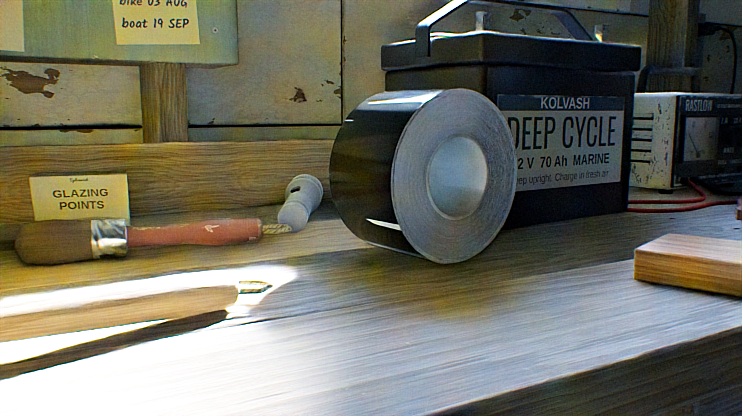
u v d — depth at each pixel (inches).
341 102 40.76
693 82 43.80
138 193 30.96
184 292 15.23
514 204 27.62
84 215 26.31
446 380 12.22
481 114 21.57
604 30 30.94
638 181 40.00
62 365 12.91
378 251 23.42
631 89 31.02
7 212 28.32
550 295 17.83
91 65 33.14
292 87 38.74
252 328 15.11
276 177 34.38
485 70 25.77
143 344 14.07
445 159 23.45
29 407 11.09
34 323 12.98
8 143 31.76
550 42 27.47
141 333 14.81
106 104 33.73
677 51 51.46
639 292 18.13
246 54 37.09
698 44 55.35
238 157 33.20
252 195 33.83
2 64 31.19
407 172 19.97
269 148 33.97
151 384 12.03
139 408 11.06
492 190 22.32
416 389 11.83
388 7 41.31
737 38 59.96
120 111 34.11
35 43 28.24
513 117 26.93
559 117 28.51
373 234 21.80
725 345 14.99
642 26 53.34
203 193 32.53
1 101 31.37
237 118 37.30
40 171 28.76
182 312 15.28
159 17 30.61
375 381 12.17
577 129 29.27
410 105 20.39
